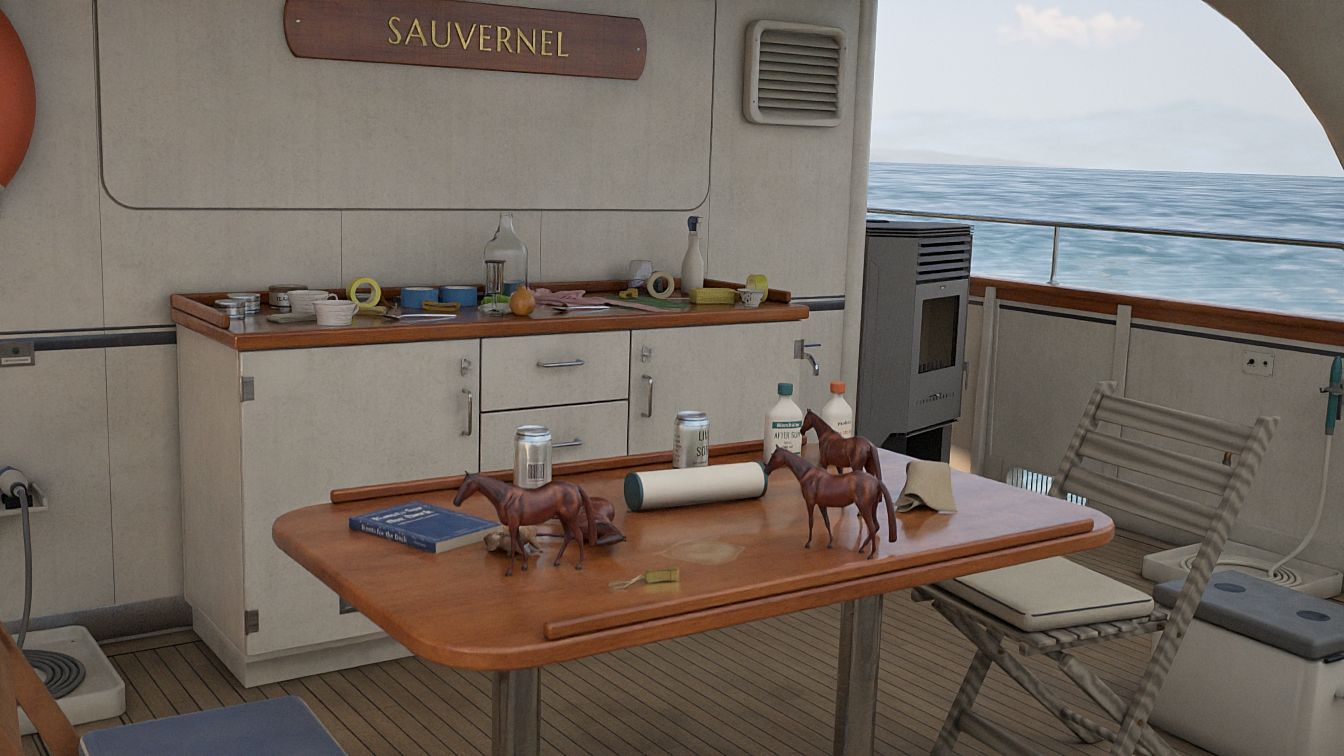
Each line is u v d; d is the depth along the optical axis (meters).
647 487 2.240
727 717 3.230
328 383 3.227
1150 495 2.795
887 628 3.882
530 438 2.285
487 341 3.451
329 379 3.227
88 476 3.483
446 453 3.435
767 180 4.587
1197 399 4.740
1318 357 4.360
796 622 3.909
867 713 2.476
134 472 3.547
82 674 3.239
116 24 3.348
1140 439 4.948
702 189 4.433
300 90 3.633
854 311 4.879
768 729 3.170
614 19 4.128
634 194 4.286
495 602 1.782
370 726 3.117
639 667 3.528
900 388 5.015
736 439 3.966
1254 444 2.632
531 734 2.062
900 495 2.361
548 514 1.895
